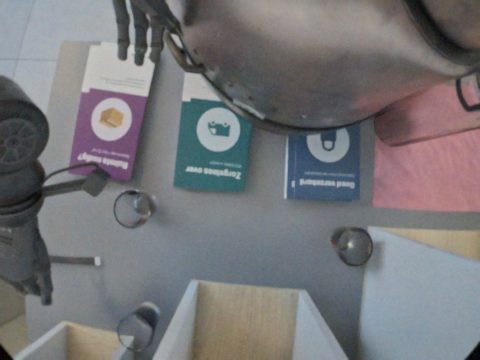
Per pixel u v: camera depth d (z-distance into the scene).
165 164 0.410
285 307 0.375
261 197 0.403
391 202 0.401
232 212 0.400
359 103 0.243
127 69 0.416
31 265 0.260
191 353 0.354
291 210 0.401
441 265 0.233
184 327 0.278
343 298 0.383
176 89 0.425
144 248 0.394
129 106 0.408
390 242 0.330
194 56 0.317
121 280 0.387
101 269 0.389
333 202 0.402
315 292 0.385
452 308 0.207
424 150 0.411
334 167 0.396
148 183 0.406
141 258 0.392
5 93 0.188
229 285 0.379
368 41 0.169
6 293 0.539
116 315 0.380
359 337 0.368
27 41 1.272
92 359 0.363
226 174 0.395
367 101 0.239
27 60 1.258
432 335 0.223
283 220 0.399
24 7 1.300
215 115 0.406
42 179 0.245
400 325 0.279
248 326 0.371
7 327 0.510
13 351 0.429
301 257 0.392
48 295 0.284
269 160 0.410
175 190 0.405
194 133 0.403
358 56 0.180
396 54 0.172
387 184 0.404
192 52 0.312
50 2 1.300
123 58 0.270
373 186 0.404
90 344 0.366
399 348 0.270
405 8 0.160
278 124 0.328
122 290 0.385
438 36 0.168
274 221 0.399
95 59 0.420
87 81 0.415
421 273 0.261
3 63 1.258
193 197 0.403
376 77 0.196
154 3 0.201
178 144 0.402
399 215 0.399
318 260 0.391
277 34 0.184
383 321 0.315
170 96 0.424
